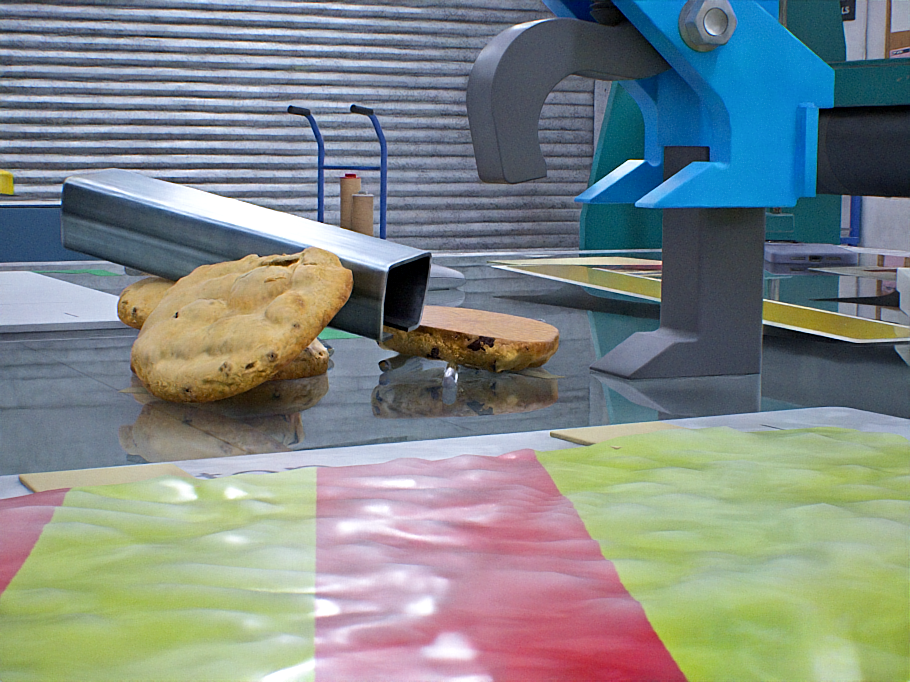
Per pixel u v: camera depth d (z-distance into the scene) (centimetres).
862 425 64.9
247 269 74.7
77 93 909.0
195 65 934.8
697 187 77.1
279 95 957.3
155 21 923.2
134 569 41.3
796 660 34.8
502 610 38.1
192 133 937.5
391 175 991.5
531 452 57.5
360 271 74.3
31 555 42.9
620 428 62.4
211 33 936.6
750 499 50.3
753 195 78.2
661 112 82.4
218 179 946.8
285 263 74.3
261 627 36.4
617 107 186.6
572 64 77.0
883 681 33.4
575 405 78.5
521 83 76.2
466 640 35.8
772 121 78.2
